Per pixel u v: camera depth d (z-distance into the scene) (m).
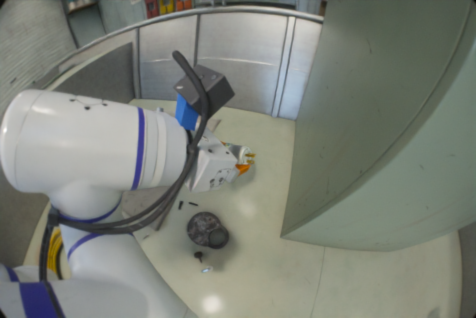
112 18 1.864
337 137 0.193
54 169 0.060
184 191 0.472
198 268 0.332
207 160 0.175
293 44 0.520
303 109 0.533
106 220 0.119
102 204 0.111
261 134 0.631
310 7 1.354
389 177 0.090
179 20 0.560
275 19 0.478
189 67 0.116
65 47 1.352
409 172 0.077
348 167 0.146
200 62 0.671
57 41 1.089
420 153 0.061
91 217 0.102
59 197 0.073
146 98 0.868
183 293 0.285
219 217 0.423
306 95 0.515
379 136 0.098
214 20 0.537
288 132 0.642
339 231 0.223
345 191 0.140
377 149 0.099
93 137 0.085
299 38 0.497
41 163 0.050
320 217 0.192
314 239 0.309
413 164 0.070
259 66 0.614
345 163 0.155
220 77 0.135
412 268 0.239
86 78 0.482
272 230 0.399
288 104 0.668
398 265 0.267
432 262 0.211
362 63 0.128
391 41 0.069
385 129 0.090
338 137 0.190
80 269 0.066
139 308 0.067
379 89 0.098
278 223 0.412
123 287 0.075
